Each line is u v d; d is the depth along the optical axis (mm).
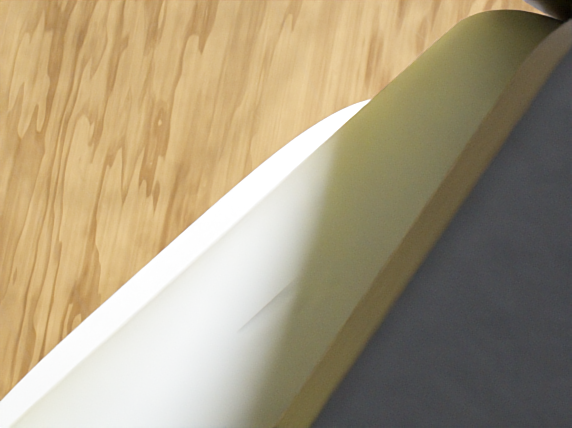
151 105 212
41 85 211
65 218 208
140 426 92
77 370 100
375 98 107
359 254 93
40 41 213
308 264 94
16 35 213
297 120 212
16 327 205
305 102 213
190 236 204
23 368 204
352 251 94
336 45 215
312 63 214
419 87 103
